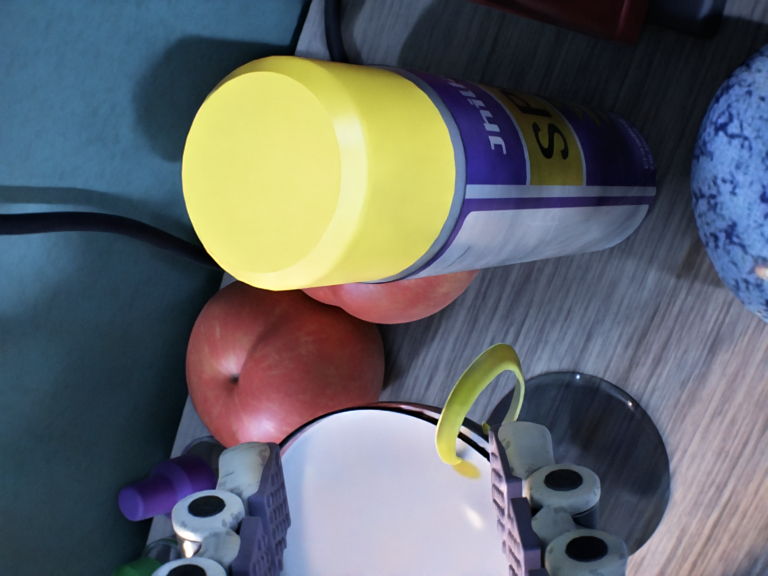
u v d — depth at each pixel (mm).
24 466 461
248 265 231
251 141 228
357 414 305
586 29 326
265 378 398
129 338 488
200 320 422
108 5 387
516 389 297
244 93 228
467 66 426
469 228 261
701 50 375
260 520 203
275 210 226
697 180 303
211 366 413
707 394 383
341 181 216
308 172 220
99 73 400
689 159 381
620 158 350
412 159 232
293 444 316
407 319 397
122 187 440
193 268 507
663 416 393
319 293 396
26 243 407
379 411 301
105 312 466
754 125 285
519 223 286
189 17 428
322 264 224
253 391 401
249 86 227
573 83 403
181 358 530
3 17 348
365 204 219
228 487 214
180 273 500
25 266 412
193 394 423
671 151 384
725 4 363
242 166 230
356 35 453
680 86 380
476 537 288
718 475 382
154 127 441
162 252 482
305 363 397
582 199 320
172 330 514
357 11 452
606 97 396
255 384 400
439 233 252
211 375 413
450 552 293
